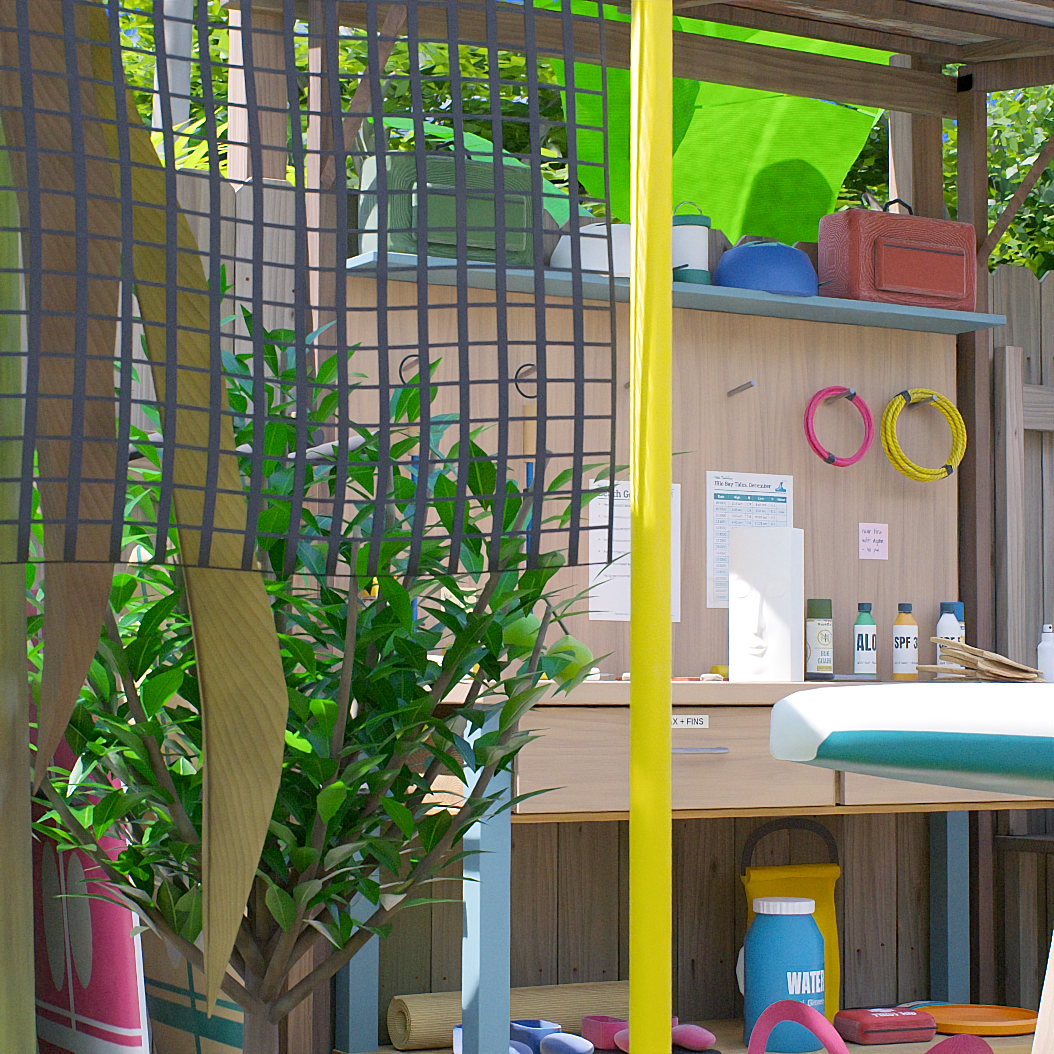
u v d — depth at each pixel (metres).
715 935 4.963
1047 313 5.501
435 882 4.651
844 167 7.335
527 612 2.142
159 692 2.056
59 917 3.957
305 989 2.207
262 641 1.495
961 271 5.134
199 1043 4.027
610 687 4.141
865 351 5.191
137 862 2.141
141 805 2.317
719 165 7.304
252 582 1.493
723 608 4.973
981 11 4.893
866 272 5.026
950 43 5.300
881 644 5.170
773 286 4.865
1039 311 5.490
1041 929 5.396
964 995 5.160
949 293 5.116
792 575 4.411
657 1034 1.452
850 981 5.127
